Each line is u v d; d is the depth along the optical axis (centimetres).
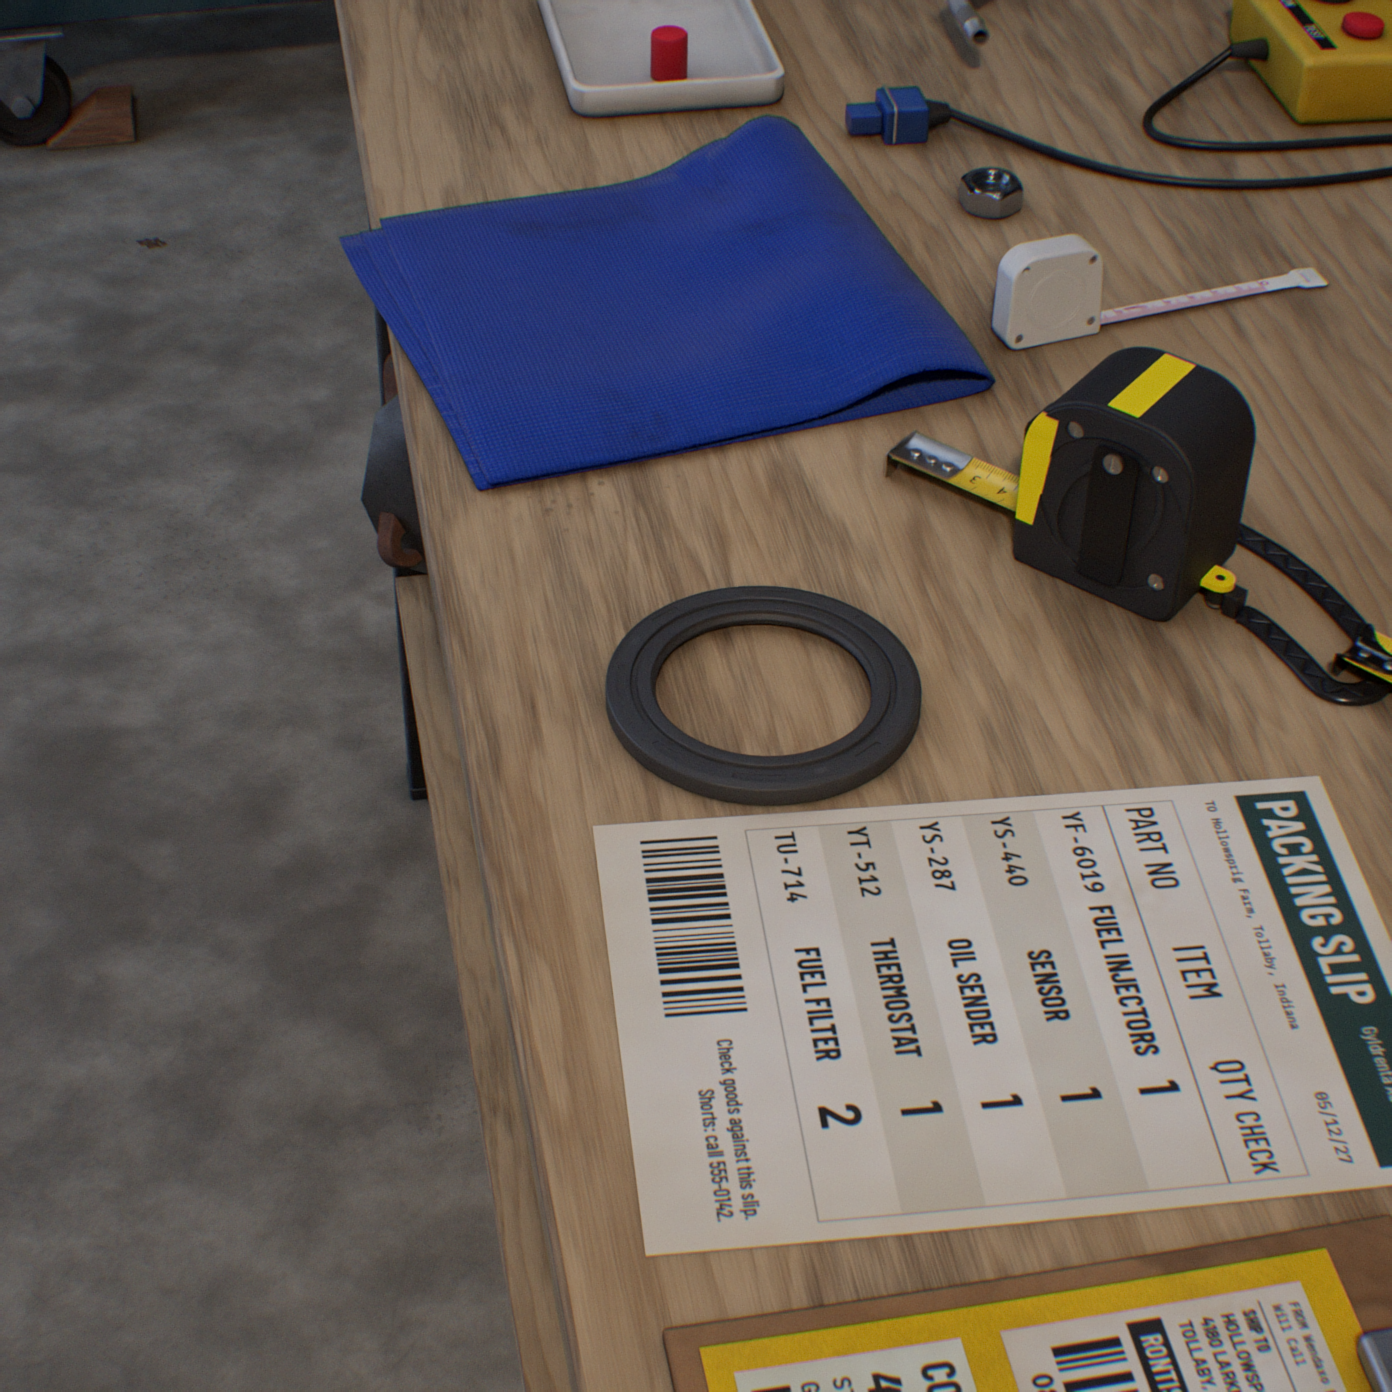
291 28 301.9
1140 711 70.0
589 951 62.7
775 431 80.0
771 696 70.3
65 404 238.6
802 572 74.6
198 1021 178.7
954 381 82.3
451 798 164.5
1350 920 63.8
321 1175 168.3
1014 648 72.0
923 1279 55.1
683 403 80.0
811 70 99.9
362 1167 168.9
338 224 265.1
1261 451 79.9
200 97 287.7
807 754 67.4
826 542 75.7
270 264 258.7
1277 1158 57.8
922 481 78.2
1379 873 65.2
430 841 193.4
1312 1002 61.6
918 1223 56.3
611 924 63.4
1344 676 71.3
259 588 217.1
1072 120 97.1
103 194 270.0
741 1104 58.9
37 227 264.5
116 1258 162.6
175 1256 162.8
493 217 88.9
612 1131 58.3
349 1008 180.0
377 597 216.3
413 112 96.7
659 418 79.6
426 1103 173.4
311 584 217.6
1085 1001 61.5
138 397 239.6
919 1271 55.3
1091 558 72.9
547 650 71.6
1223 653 72.0
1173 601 72.1
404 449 116.4
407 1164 169.2
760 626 72.6
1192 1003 61.5
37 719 203.5
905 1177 57.3
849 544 75.7
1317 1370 52.8
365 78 98.9
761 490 77.7
